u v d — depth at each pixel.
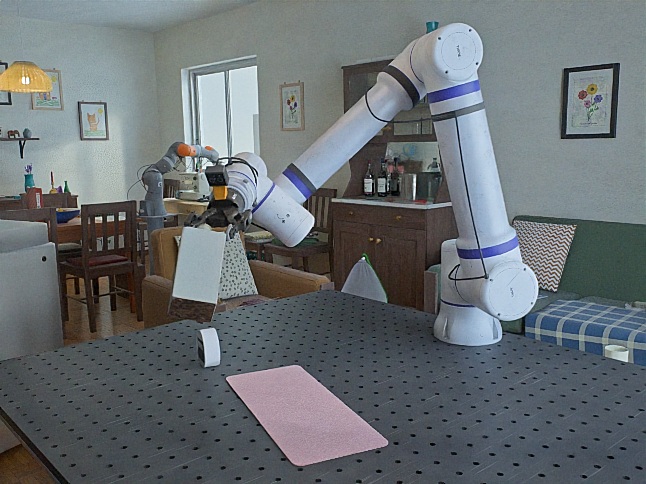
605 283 3.587
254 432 1.288
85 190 7.056
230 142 6.736
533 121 4.023
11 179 6.528
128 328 4.593
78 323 4.752
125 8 6.104
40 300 2.817
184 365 1.687
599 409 1.366
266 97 5.991
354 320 2.075
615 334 2.867
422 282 4.323
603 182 3.745
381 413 1.365
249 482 1.100
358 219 4.704
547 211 4.026
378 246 4.587
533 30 3.952
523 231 3.840
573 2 3.749
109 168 7.216
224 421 1.342
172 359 1.736
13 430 1.427
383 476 1.110
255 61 6.225
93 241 4.458
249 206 1.428
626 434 1.251
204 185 6.450
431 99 1.573
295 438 1.252
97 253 4.501
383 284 4.597
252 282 3.690
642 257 3.447
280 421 1.330
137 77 7.330
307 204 5.649
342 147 1.653
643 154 3.562
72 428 1.326
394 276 4.509
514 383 1.518
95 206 4.416
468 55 1.502
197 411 1.395
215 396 1.475
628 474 1.104
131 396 1.487
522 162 4.113
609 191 3.725
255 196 1.469
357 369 1.630
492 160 1.583
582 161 3.822
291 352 1.772
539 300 3.485
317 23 5.361
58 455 1.212
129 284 4.963
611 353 2.342
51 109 6.701
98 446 1.244
